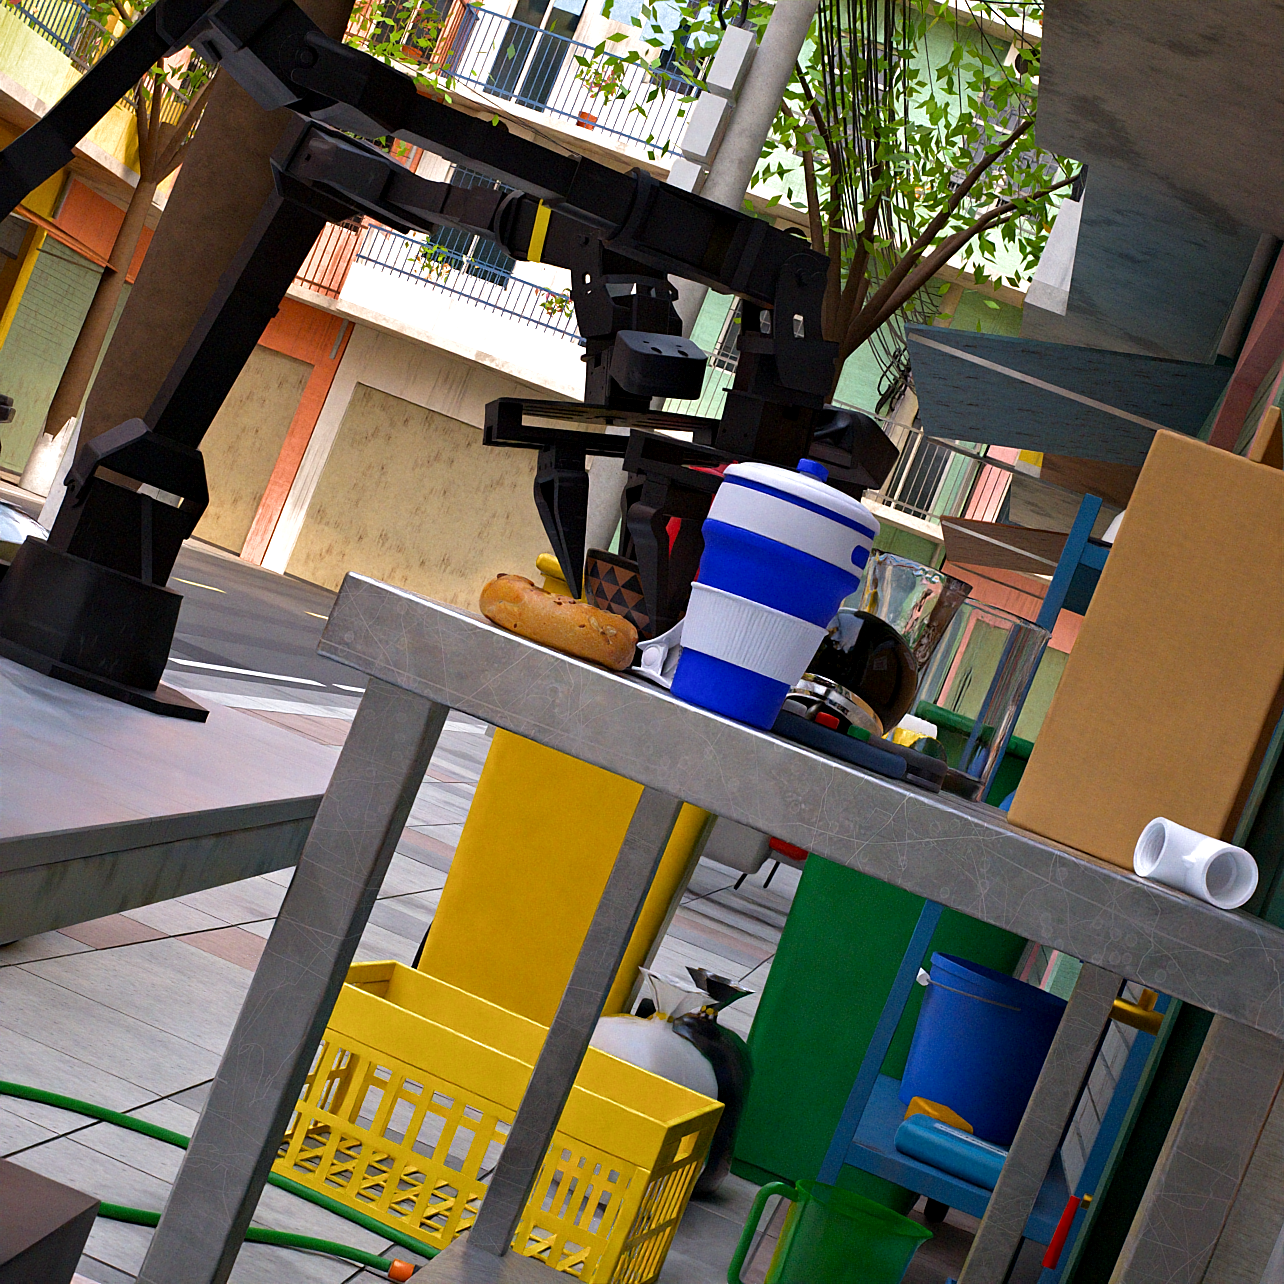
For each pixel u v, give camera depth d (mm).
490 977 4664
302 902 1327
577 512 1575
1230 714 1524
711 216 1433
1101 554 3433
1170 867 1387
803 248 1443
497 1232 2542
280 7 1312
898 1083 4228
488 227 1677
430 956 4681
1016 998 3911
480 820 4665
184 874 1450
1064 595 3435
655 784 1281
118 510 1918
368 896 1337
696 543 1509
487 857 4663
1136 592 1545
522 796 4655
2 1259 1777
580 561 1585
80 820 1215
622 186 1406
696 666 1348
